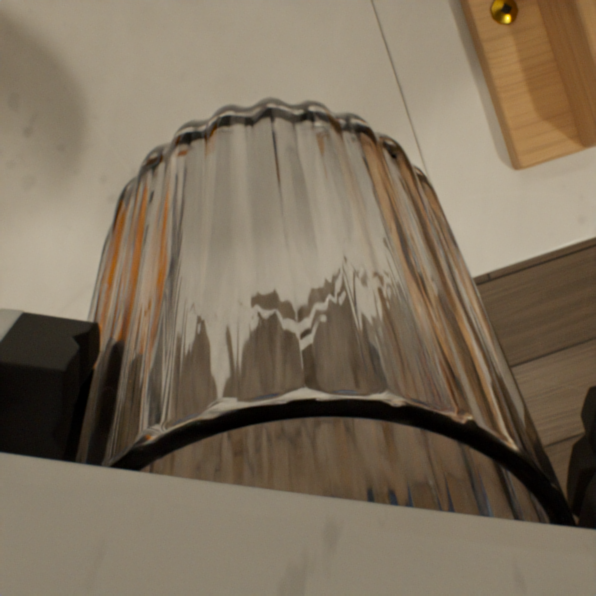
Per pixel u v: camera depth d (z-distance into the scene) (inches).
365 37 13.99
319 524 3.34
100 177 13.80
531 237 14.28
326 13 13.94
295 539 3.26
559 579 3.21
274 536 3.26
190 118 13.86
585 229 14.34
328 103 13.99
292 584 3.07
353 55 13.99
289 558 3.17
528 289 50.47
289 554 3.19
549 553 3.32
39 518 3.22
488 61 13.74
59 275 13.82
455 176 14.17
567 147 13.85
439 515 3.52
